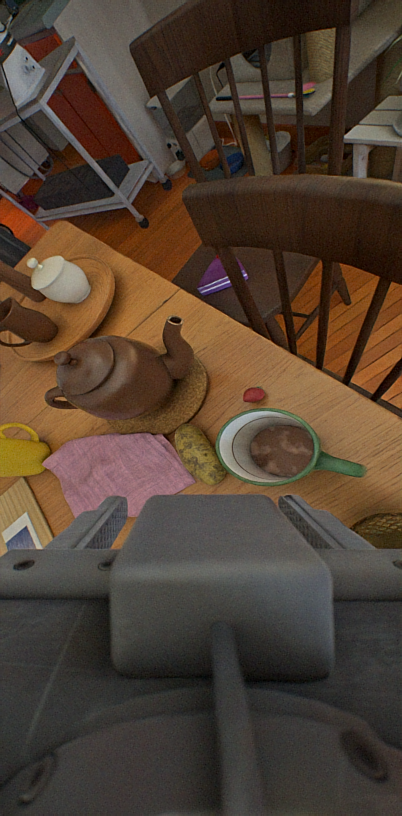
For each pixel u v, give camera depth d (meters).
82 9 1.249
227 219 0.333
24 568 0.070
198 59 0.529
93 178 1.688
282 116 1.351
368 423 0.286
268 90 0.531
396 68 0.817
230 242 0.369
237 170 1.563
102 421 0.465
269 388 0.346
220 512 0.060
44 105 1.204
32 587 0.062
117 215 2.041
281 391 0.338
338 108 0.485
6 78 1.177
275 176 0.267
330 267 0.322
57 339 0.545
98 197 1.764
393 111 0.770
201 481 0.330
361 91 1.053
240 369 0.372
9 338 0.632
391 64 0.810
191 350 0.332
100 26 1.307
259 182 0.275
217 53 0.511
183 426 0.358
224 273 0.757
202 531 0.051
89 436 0.455
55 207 2.043
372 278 1.058
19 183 2.845
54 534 0.443
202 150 1.718
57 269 0.471
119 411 0.331
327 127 1.246
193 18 0.480
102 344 0.311
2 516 0.506
